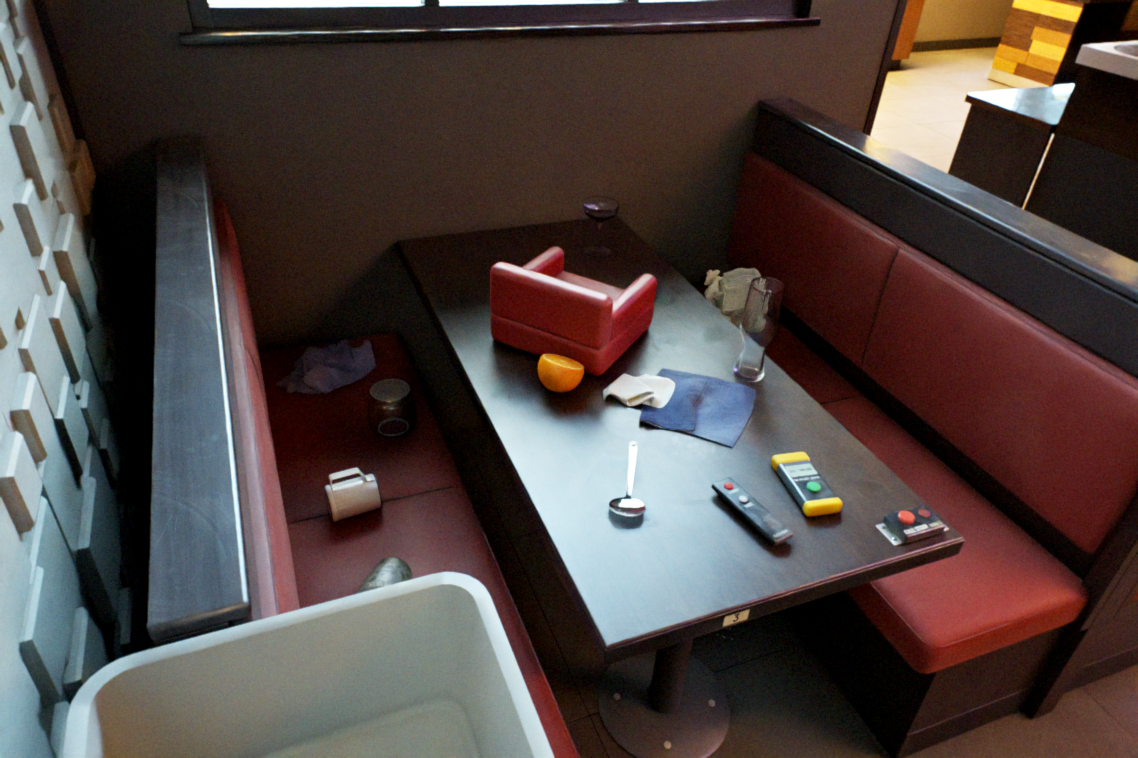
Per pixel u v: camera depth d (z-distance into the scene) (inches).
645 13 90.17
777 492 59.78
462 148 88.72
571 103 90.68
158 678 29.59
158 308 51.66
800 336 101.18
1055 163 145.93
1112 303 63.04
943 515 75.01
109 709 28.76
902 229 81.37
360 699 33.96
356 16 79.37
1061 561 72.25
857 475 61.89
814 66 100.15
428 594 32.69
